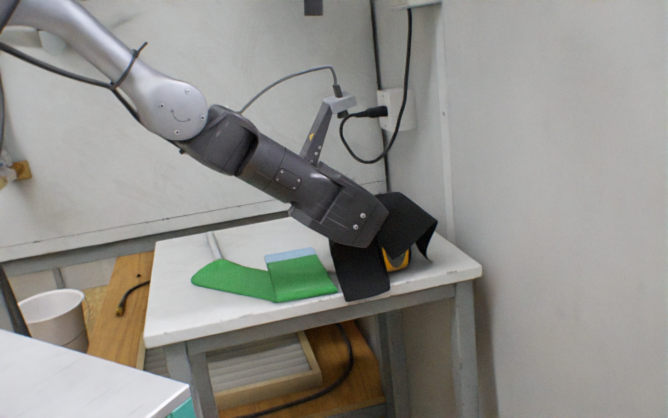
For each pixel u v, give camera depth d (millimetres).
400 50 1092
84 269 2945
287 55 1171
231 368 1617
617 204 585
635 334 595
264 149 697
